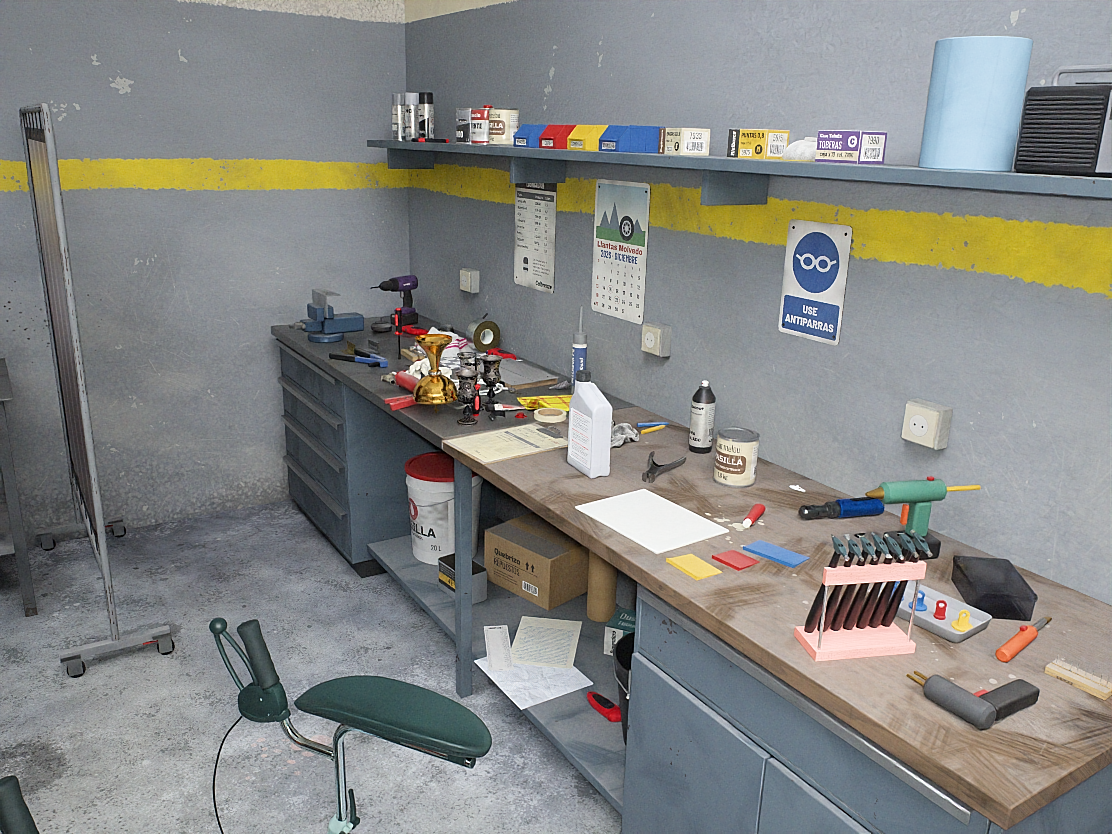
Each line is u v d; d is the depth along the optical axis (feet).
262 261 13.553
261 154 13.143
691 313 9.090
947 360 6.726
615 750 8.147
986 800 4.169
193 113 12.521
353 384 10.759
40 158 9.693
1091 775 4.475
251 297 13.606
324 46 13.213
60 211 8.625
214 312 13.376
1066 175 5.255
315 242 13.903
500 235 12.151
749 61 7.975
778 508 7.334
